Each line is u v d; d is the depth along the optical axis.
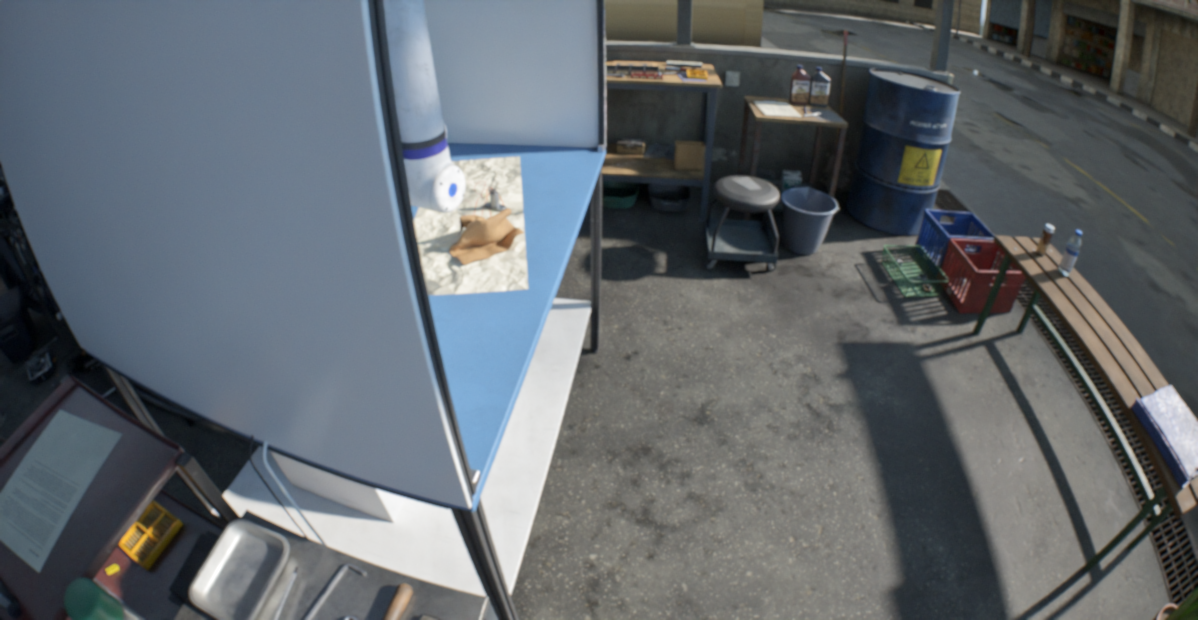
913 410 1.420
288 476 1.057
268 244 0.382
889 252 2.368
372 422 0.464
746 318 2.007
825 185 3.096
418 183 0.964
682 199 3.051
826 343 1.812
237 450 1.398
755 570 1.033
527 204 1.214
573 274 2.379
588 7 1.369
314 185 0.341
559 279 0.943
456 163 1.482
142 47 0.325
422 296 0.389
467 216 1.036
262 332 0.443
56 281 0.600
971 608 0.716
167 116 0.350
